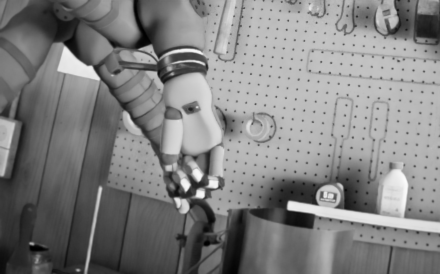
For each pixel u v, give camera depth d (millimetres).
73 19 741
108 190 1225
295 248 680
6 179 1317
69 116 1332
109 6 554
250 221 743
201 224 856
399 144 1060
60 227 1222
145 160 1200
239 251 818
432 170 1021
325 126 1117
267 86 1186
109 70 586
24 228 790
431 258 977
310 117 1133
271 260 683
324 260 682
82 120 1317
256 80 1199
